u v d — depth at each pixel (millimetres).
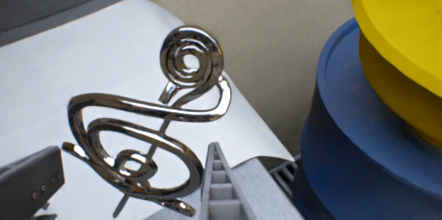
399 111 305
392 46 265
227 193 103
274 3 655
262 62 758
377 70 308
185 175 260
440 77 241
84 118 307
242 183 255
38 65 359
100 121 126
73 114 133
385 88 307
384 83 304
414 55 256
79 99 124
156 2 525
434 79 243
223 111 117
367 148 415
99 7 422
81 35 385
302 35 767
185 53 106
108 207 251
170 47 107
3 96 334
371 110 469
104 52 363
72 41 380
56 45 378
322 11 746
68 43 379
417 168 409
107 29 386
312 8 722
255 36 689
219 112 117
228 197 104
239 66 726
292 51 788
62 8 420
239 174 260
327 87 502
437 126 278
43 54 370
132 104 116
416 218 431
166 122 131
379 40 275
